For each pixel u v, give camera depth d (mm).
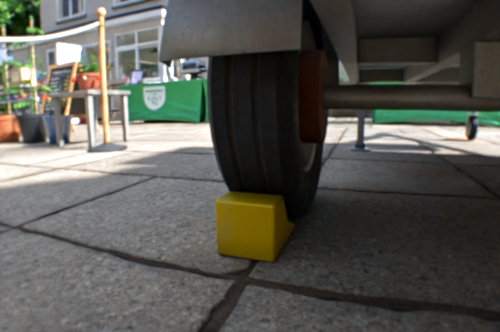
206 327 374
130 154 1871
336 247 586
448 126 4009
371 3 632
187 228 699
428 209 773
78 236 646
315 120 652
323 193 957
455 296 403
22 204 872
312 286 457
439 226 658
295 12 387
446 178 1098
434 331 340
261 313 398
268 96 487
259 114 501
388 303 403
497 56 546
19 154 2016
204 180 1176
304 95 638
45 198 937
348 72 1229
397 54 944
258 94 495
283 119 500
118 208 841
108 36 7558
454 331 337
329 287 452
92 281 470
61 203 886
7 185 1110
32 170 1413
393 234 631
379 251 559
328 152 1789
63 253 563
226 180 591
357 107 692
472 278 443
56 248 584
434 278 454
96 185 1105
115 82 6108
